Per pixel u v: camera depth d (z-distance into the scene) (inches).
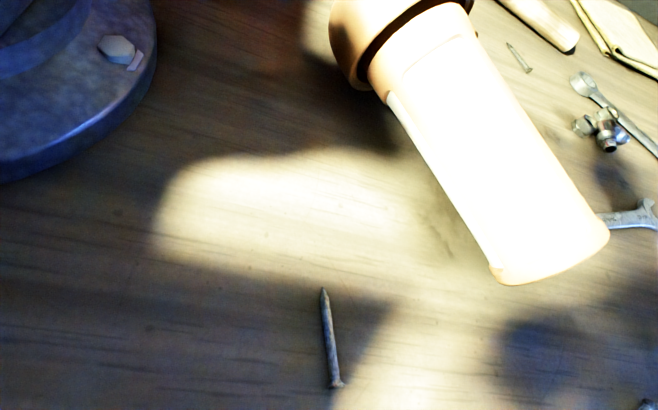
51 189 5.25
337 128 8.14
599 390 7.57
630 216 11.02
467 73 6.65
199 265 5.57
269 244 6.19
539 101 12.72
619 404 7.61
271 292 5.81
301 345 5.61
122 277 5.08
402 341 6.32
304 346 5.62
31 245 4.83
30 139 4.90
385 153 8.38
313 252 6.44
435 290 7.11
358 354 5.90
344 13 7.06
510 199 6.43
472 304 7.31
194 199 6.03
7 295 4.49
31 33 4.84
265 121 7.42
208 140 6.67
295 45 8.92
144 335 4.86
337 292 6.27
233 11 8.60
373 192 7.67
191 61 7.39
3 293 4.49
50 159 5.27
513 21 15.24
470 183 6.73
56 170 5.40
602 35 17.91
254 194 6.52
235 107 7.28
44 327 4.49
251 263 5.91
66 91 5.30
